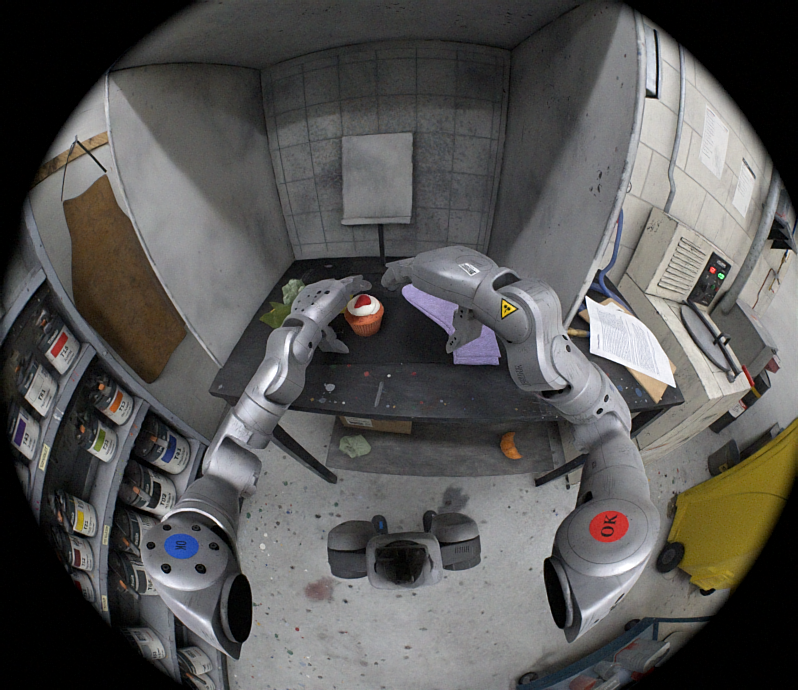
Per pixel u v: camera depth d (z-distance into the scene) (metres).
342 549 0.368
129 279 0.523
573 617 0.055
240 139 0.335
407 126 0.417
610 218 0.175
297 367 0.295
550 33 0.105
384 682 0.344
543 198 0.312
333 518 0.954
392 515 0.977
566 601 0.064
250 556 0.757
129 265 0.508
